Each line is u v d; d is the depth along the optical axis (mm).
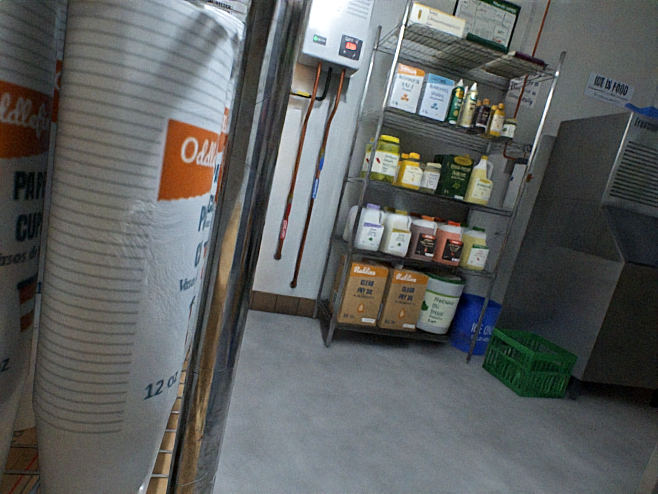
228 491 1118
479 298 2865
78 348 213
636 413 2288
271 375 1808
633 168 2269
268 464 1255
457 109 2118
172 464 200
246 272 179
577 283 2335
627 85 2786
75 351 214
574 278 2361
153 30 187
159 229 213
